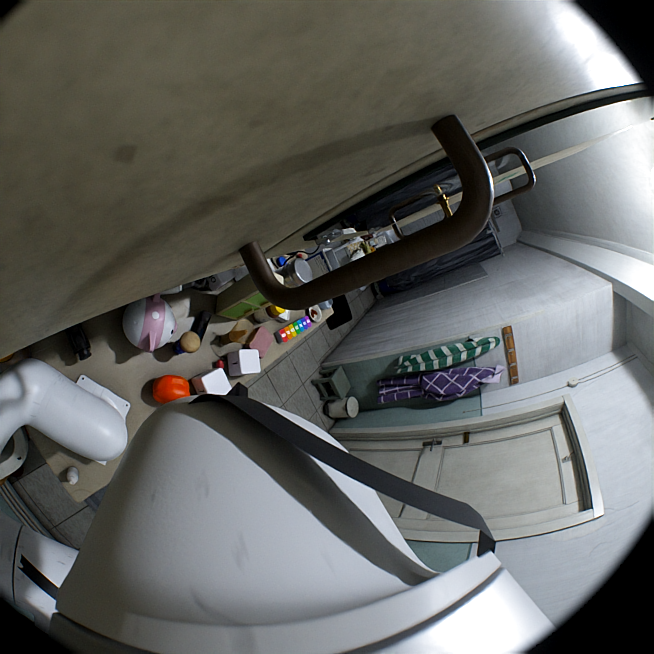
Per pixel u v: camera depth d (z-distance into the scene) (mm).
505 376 1370
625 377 494
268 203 71
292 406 1926
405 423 1745
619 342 666
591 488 293
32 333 51
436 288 2920
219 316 682
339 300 2982
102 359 413
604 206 628
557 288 1158
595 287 803
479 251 2810
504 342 1326
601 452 380
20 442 238
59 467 257
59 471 253
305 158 52
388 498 1206
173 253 71
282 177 57
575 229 1177
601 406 568
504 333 1301
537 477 666
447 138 51
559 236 1560
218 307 670
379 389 2064
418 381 1728
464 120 51
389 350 1924
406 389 1824
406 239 71
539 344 1156
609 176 448
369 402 2174
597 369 769
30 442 566
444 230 61
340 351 2468
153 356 507
